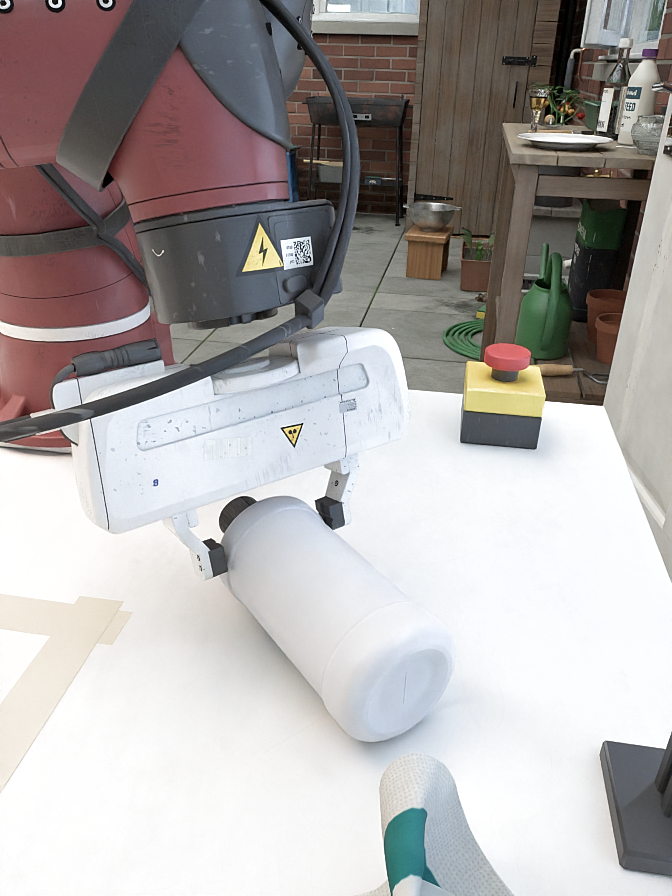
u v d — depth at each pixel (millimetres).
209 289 357
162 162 339
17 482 579
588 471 617
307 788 343
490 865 306
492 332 2680
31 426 322
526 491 586
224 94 332
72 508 548
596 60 3797
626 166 1569
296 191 5539
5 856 310
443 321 3293
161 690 393
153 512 376
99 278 601
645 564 503
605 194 1627
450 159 4631
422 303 3531
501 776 351
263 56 344
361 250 4484
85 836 319
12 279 583
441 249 3831
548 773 353
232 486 398
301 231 380
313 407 418
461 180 4676
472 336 3122
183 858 311
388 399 445
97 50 317
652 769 342
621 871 311
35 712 378
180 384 325
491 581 483
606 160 1570
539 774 352
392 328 3190
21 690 391
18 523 529
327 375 422
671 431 1381
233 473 397
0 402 665
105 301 610
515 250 1708
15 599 455
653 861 305
